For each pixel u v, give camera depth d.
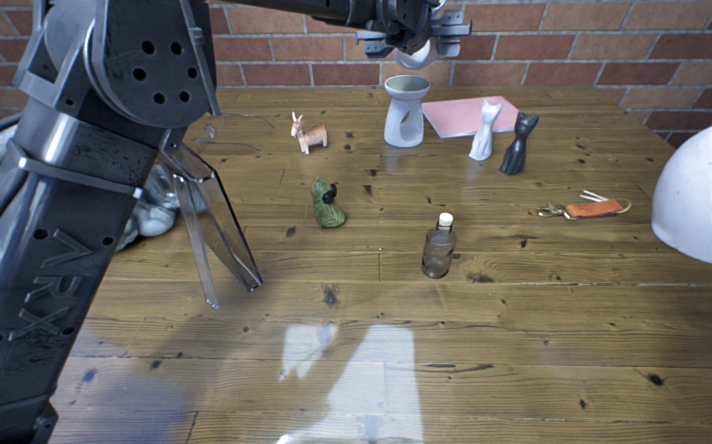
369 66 0.985
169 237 0.504
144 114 0.162
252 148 0.696
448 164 0.636
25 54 0.165
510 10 0.865
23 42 0.985
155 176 0.517
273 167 0.641
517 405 0.322
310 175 0.618
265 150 0.689
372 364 0.354
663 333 0.373
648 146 0.670
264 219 0.530
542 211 0.530
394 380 0.341
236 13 0.902
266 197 0.572
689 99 1.007
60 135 0.152
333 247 0.481
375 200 0.560
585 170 0.612
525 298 0.411
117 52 0.143
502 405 0.322
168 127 0.174
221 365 0.357
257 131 0.752
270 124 0.754
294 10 0.232
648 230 0.494
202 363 0.359
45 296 0.172
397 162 0.645
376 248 0.478
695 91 0.989
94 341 0.380
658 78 0.968
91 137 0.161
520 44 0.922
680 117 1.049
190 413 0.322
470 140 0.702
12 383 0.176
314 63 0.987
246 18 0.910
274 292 0.425
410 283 0.431
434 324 0.387
